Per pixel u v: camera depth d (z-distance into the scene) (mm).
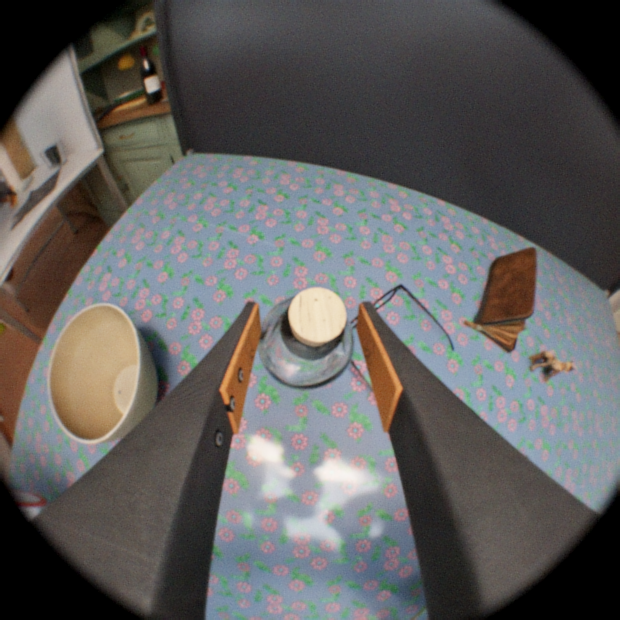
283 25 289
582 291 471
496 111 318
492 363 369
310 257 456
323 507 266
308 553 228
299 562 220
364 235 489
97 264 440
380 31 266
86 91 727
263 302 409
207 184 565
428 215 536
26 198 628
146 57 720
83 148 750
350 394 345
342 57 342
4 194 438
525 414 320
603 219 330
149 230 487
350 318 402
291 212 513
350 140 520
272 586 193
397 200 553
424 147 470
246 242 470
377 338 73
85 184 1152
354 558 224
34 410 263
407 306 416
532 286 320
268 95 458
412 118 421
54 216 1720
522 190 436
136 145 856
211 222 496
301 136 544
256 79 422
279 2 235
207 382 53
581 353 374
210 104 496
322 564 219
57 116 536
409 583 191
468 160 449
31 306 1178
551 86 191
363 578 204
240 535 237
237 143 600
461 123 383
